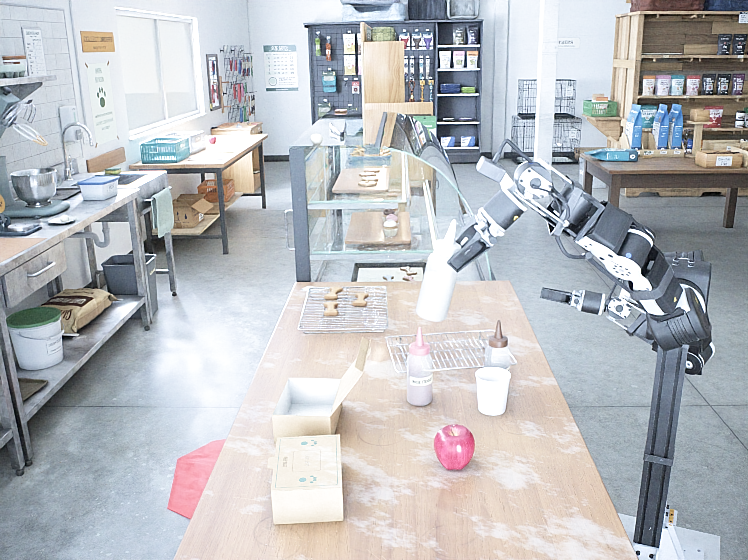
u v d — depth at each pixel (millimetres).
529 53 10375
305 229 2400
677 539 1642
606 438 3096
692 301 1269
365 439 1447
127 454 3043
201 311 4719
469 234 1244
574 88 10058
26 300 4169
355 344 1914
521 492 1262
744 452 2952
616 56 8360
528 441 1426
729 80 7634
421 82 10345
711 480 2769
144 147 5842
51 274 3101
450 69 10131
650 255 1232
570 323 4391
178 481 2833
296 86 10634
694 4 7359
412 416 1534
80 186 3850
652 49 7876
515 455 1378
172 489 2784
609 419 3253
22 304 4123
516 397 1607
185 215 6127
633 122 6183
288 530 1173
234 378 3744
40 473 2905
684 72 7940
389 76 4895
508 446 1410
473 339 1931
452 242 1204
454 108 10634
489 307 2164
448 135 10763
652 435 1547
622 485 2758
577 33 10261
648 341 1695
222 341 4225
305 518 1188
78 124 4395
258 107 10755
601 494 1249
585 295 1763
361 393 1641
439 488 1280
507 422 1500
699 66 7912
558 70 10436
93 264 4960
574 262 5620
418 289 2337
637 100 7708
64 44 4630
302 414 1549
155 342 4226
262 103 10734
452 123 10370
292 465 1237
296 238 2411
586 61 10380
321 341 1938
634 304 1784
